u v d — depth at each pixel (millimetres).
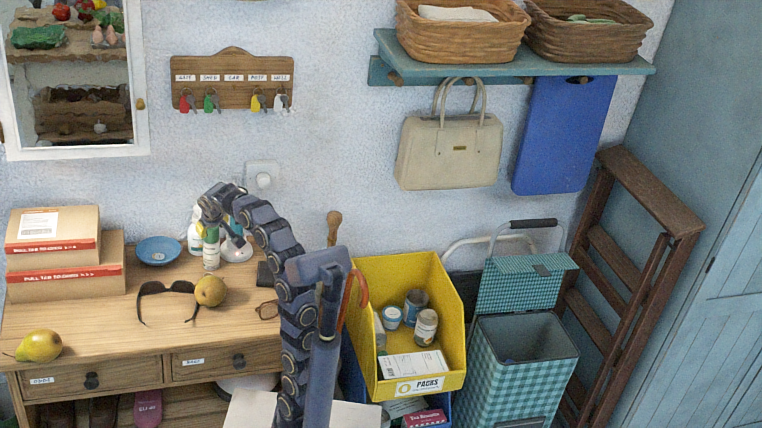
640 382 2286
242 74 1759
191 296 1840
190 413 2001
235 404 1814
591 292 2506
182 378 1806
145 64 1698
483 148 1995
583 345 2578
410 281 2354
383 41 1741
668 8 2038
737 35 1811
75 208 1801
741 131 1824
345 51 1827
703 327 2149
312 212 2105
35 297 1741
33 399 1706
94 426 1862
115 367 1716
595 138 2139
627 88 2173
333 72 1852
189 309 1802
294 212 2086
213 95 1749
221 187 1477
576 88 2021
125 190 1884
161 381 1789
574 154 2148
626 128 2270
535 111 2021
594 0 1911
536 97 1998
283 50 1776
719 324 2165
